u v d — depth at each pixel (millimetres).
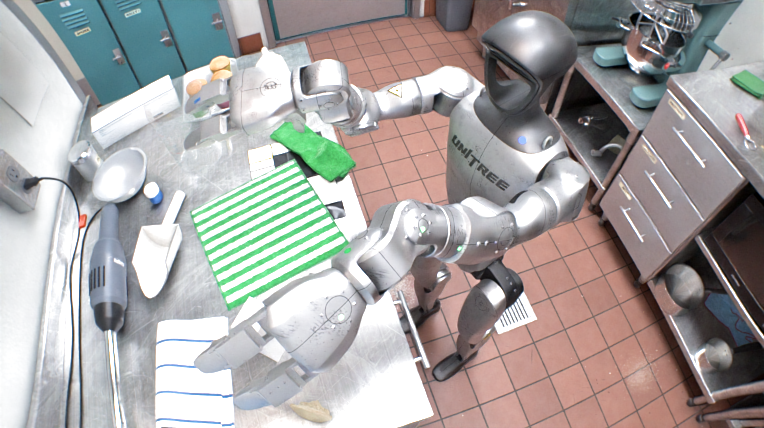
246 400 370
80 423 584
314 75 480
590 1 1482
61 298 705
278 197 852
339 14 2664
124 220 833
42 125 775
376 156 2098
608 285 1692
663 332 1555
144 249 747
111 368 602
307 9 2552
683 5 1137
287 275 757
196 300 732
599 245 1802
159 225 752
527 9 1775
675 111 1140
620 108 1447
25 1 1758
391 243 386
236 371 662
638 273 1717
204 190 872
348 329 371
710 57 1491
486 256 493
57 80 863
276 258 776
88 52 1771
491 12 2107
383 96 693
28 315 609
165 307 723
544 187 561
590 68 1578
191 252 788
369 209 1926
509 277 956
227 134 499
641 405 1394
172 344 661
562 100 1879
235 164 909
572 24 1575
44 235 719
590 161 1828
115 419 553
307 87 486
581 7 1502
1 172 582
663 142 1240
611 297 1661
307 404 568
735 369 1278
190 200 858
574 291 1684
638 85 1532
